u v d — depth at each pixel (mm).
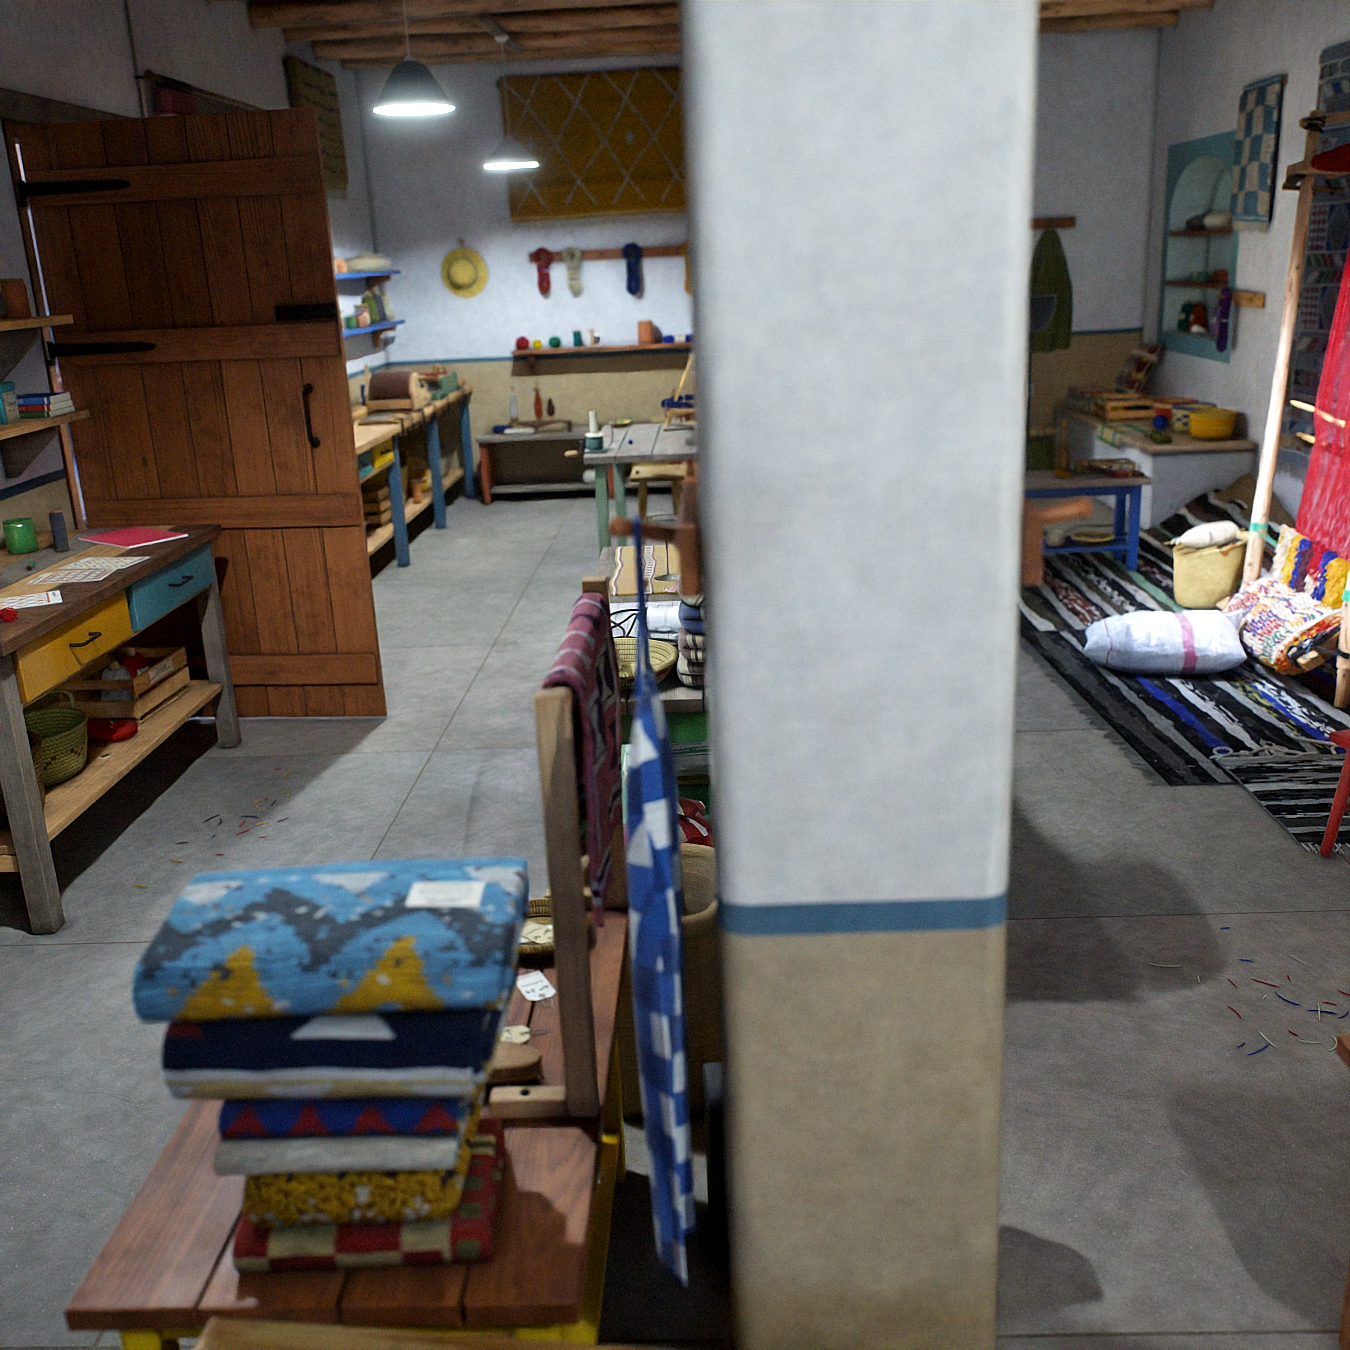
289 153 4289
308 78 7465
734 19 1080
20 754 3240
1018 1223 2225
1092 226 8839
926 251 1129
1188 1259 2130
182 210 4384
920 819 1285
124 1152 2516
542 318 9124
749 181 1117
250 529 4693
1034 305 6586
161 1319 1431
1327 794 3826
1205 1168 2334
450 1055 1353
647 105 8638
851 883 1307
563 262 9010
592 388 9255
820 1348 1478
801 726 1260
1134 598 5968
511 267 9030
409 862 1535
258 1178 1432
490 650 5671
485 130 8776
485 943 1356
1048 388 9161
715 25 1082
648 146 8709
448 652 5668
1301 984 2885
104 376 4588
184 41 5886
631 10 7175
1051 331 9006
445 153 8826
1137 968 2978
